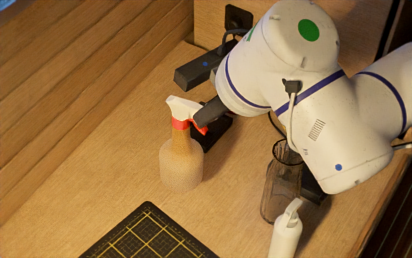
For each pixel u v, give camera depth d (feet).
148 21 4.103
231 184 3.646
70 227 3.386
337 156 1.848
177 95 4.267
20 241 3.304
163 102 4.208
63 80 3.426
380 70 2.025
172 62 4.558
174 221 3.422
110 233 3.351
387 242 6.338
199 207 3.510
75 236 3.339
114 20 3.665
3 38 2.781
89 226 3.394
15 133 3.159
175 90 4.308
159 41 4.434
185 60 4.578
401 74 2.000
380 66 2.054
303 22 1.864
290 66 1.825
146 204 3.513
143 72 4.360
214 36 4.585
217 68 2.420
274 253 3.079
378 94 1.930
